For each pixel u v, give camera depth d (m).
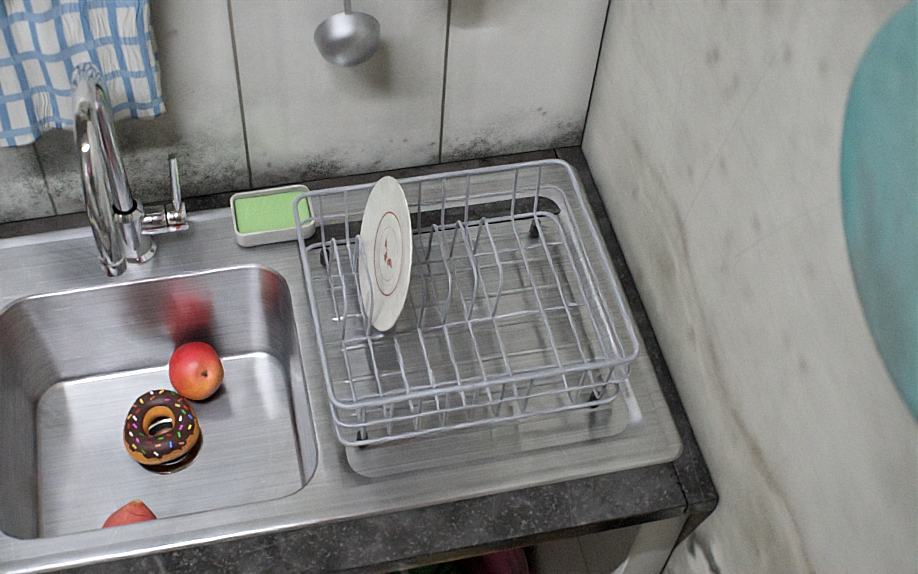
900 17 0.578
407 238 1.252
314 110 1.419
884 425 0.907
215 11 1.267
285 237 1.442
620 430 1.317
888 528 0.923
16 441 1.371
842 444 0.980
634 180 1.396
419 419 1.248
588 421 1.323
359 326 1.389
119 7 1.177
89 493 1.423
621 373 1.359
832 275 0.955
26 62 1.206
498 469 1.274
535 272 1.449
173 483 1.436
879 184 0.635
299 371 1.368
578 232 1.396
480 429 1.309
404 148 1.508
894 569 0.922
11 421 1.366
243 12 1.276
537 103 1.494
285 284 1.417
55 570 1.184
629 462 1.284
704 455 1.301
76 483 1.430
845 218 0.688
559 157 1.564
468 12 1.347
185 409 1.458
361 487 1.254
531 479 1.266
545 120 1.523
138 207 1.373
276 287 1.445
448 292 1.425
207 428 1.485
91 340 1.471
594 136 1.522
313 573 1.196
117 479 1.436
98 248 1.125
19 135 1.274
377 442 1.269
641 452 1.293
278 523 1.223
